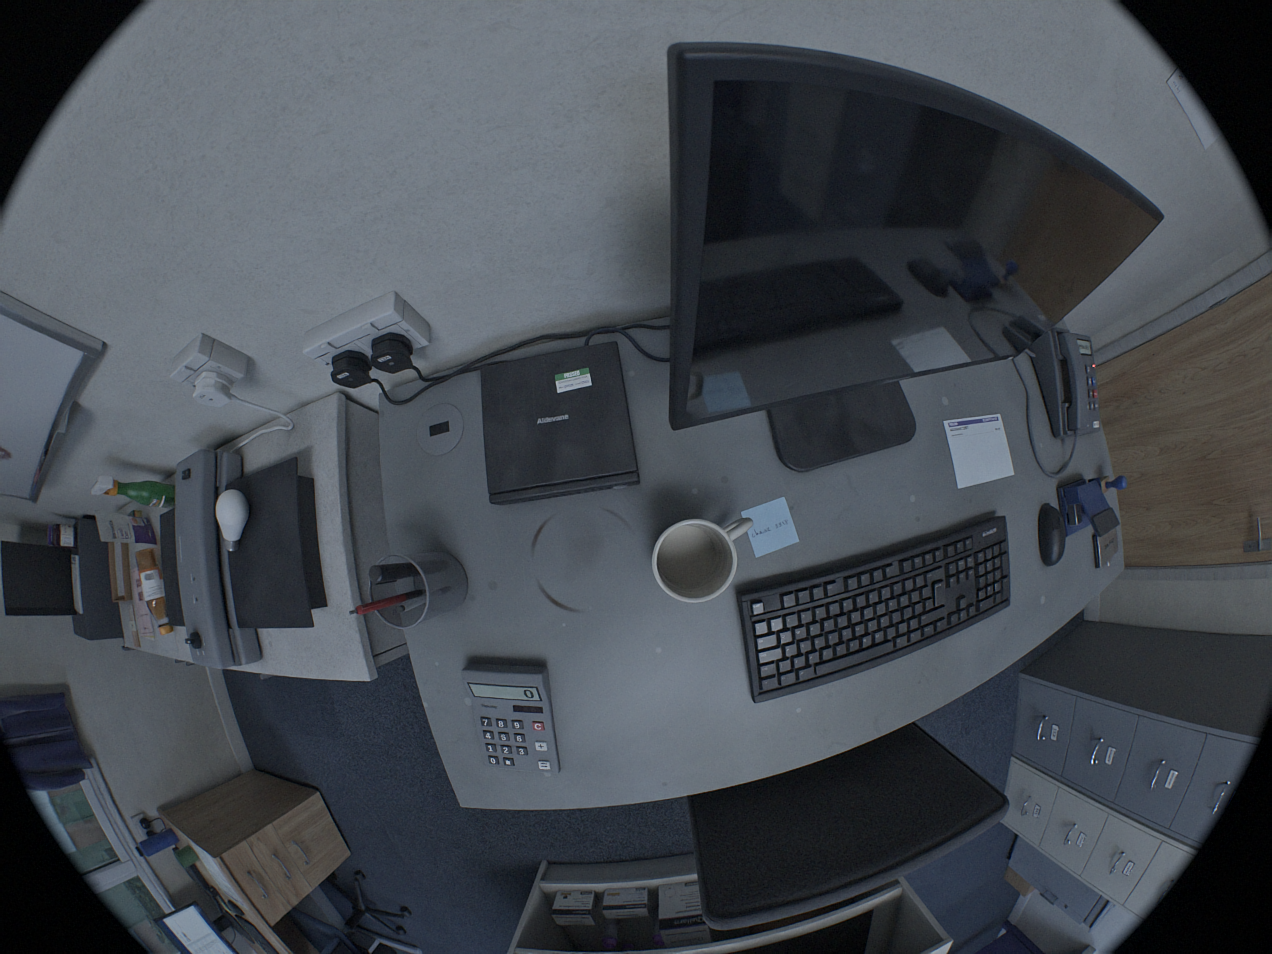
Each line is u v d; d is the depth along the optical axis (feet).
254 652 1.360
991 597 1.295
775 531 1.481
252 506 1.397
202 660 1.113
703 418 1.093
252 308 0.909
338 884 3.044
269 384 1.379
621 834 3.306
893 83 0.225
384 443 1.631
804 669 1.320
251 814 2.234
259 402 1.477
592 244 1.226
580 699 1.413
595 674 1.428
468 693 1.433
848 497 1.486
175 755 2.089
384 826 3.348
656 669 1.420
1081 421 1.248
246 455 1.616
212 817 1.756
